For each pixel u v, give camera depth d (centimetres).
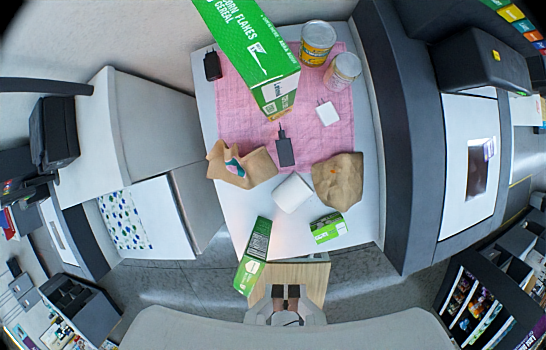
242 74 15.7
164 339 6.7
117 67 31.8
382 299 143.4
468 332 83.8
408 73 24.5
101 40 19.0
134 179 39.1
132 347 5.5
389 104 32.0
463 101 24.0
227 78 41.1
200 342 7.1
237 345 7.2
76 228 46.4
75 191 36.4
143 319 7.6
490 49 9.6
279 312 59.5
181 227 58.6
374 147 43.6
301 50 33.5
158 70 44.6
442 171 28.8
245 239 52.8
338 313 149.7
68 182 35.9
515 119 21.1
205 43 39.6
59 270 210.6
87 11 9.8
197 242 65.1
